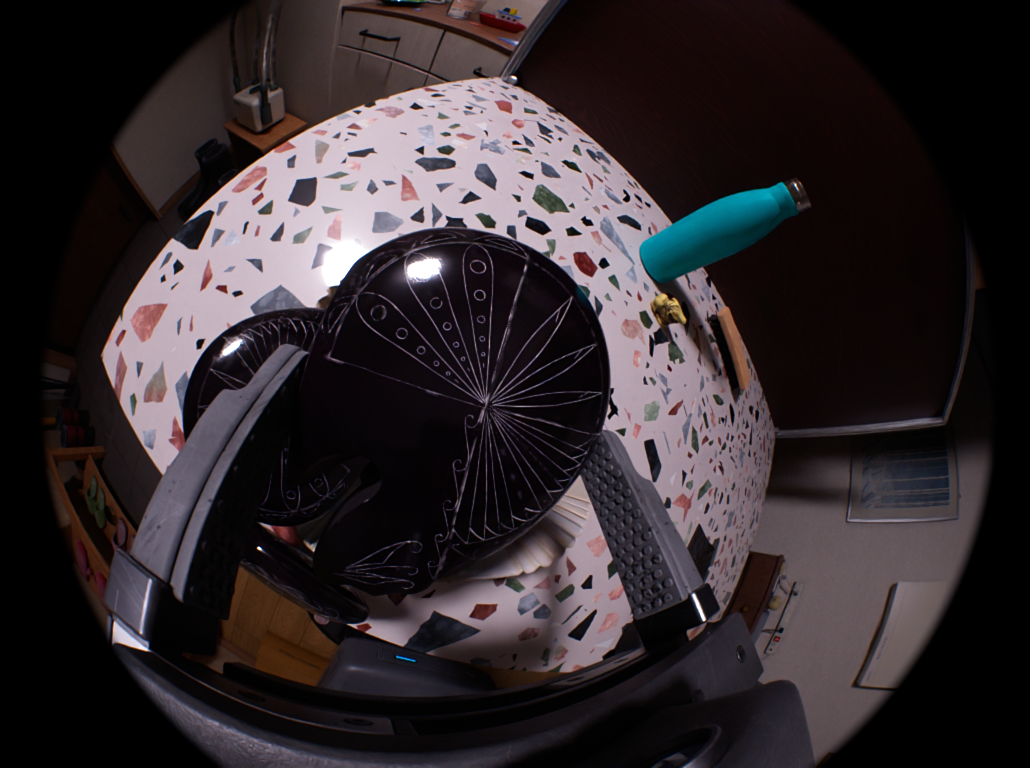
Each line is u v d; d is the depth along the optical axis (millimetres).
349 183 169
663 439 309
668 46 120
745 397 483
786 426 591
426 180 203
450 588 180
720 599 417
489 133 244
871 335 224
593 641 237
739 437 447
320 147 151
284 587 67
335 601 80
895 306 139
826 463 802
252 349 79
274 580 65
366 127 173
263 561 64
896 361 183
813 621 397
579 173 305
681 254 277
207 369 62
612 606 253
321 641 599
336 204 164
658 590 58
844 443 737
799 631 424
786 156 163
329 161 157
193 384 58
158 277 73
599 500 93
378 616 149
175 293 89
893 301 140
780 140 149
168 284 82
